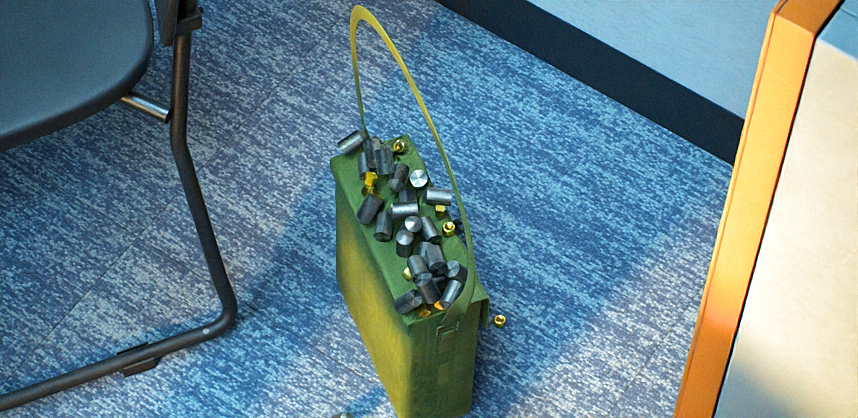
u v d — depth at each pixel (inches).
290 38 117.59
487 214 111.61
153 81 115.71
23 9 95.13
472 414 105.12
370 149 99.45
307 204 111.62
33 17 94.88
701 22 107.43
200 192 98.58
